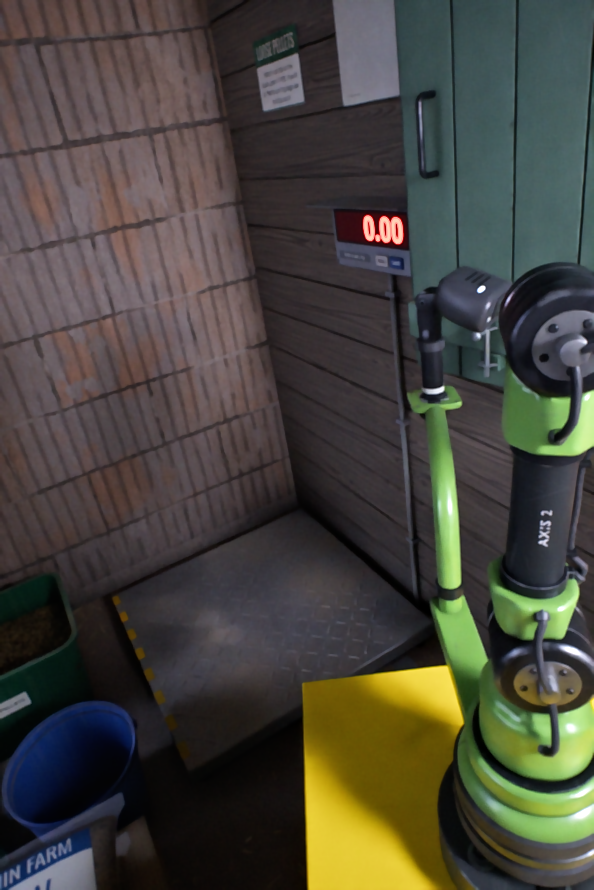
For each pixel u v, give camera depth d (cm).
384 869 59.4
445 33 91.3
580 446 35.4
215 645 183.6
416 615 182.0
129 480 215.4
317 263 173.1
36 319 181.9
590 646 43.5
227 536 245.4
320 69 140.7
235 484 239.2
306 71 145.7
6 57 156.8
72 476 204.2
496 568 45.0
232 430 230.0
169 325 203.5
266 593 200.8
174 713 163.8
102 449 206.3
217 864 135.9
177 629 192.1
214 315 210.4
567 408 34.2
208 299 207.3
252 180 190.0
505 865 51.2
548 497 38.1
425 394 77.3
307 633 182.2
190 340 209.1
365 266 141.9
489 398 130.1
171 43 175.1
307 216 168.8
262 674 171.0
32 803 139.7
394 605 187.0
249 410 230.8
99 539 217.3
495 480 138.1
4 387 183.8
